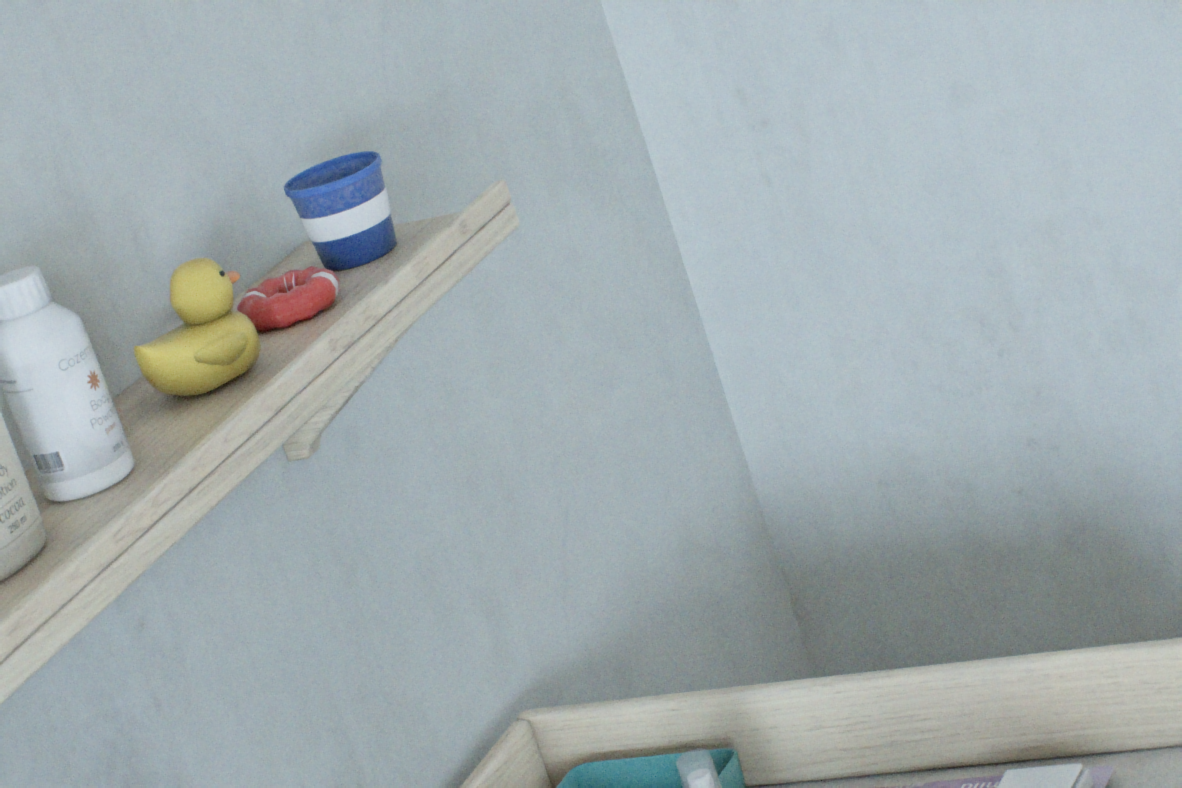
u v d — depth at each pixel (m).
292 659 2.282
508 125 2.644
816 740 2.385
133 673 2.124
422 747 2.412
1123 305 2.742
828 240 2.821
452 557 2.483
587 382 2.703
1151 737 2.279
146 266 2.194
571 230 2.713
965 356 2.816
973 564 2.895
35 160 2.105
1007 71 2.698
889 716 2.353
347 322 2.079
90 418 1.952
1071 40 2.666
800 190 2.812
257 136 2.329
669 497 2.802
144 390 2.135
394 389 2.443
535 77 2.694
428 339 2.494
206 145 2.273
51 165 2.119
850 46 2.741
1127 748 2.291
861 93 2.755
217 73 2.296
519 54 2.675
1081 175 2.710
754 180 2.825
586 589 2.656
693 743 2.427
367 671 2.362
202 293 2.075
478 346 2.558
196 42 2.279
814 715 2.377
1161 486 2.796
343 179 2.224
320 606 2.321
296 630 2.291
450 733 2.448
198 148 2.264
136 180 2.197
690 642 2.801
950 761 2.349
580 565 2.653
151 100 2.223
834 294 2.840
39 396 1.940
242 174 2.306
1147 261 2.718
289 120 2.367
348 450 2.378
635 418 2.767
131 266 2.179
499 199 2.266
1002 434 2.833
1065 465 2.822
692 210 2.859
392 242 2.261
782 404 2.903
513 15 2.675
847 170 2.788
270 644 2.261
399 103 2.502
